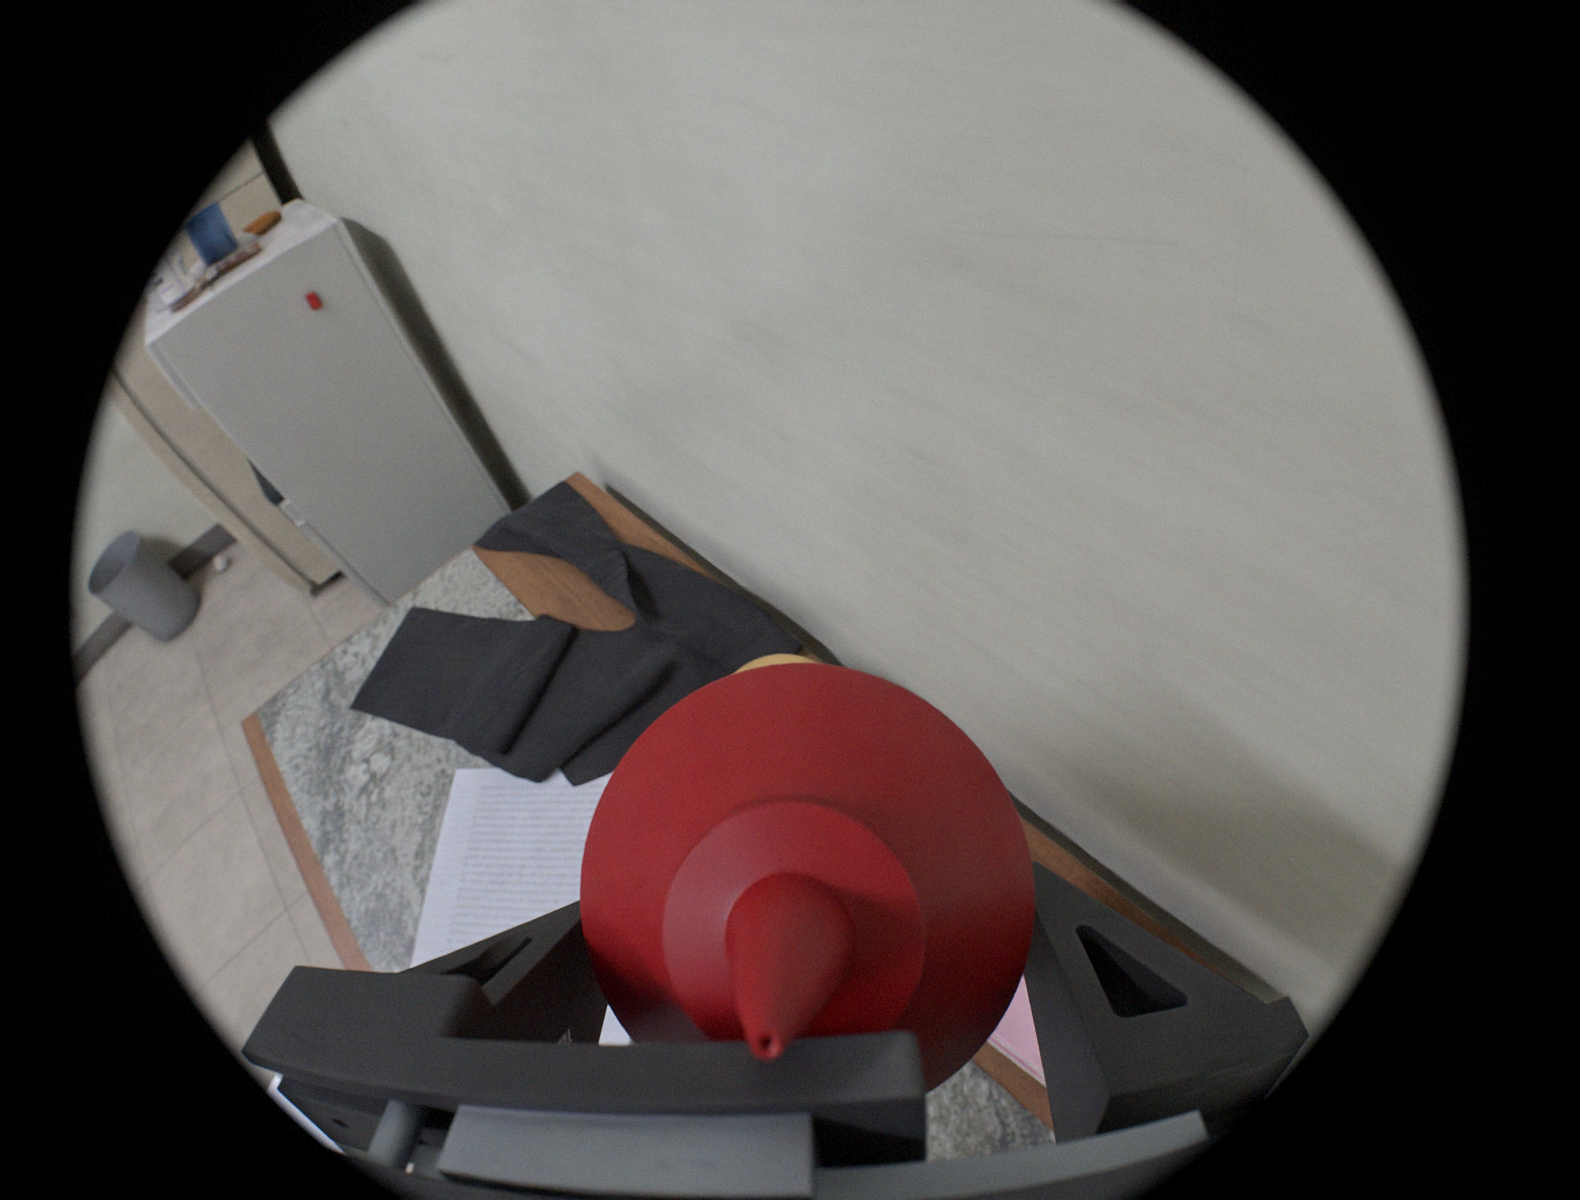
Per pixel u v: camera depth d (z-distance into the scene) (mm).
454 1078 61
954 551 406
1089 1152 52
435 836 577
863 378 361
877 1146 60
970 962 87
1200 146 166
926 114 227
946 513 386
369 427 1058
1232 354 204
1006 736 516
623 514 806
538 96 395
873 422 381
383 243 961
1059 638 384
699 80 293
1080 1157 52
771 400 447
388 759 631
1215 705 318
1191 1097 71
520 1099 59
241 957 1190
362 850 575
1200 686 318
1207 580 274
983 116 212
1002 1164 53
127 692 1676
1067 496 307
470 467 1258
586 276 526
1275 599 252
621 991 96
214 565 1961
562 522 791
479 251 669
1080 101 184
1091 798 477
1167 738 365
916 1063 58
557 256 540
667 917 79
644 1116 58
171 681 1679
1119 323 230
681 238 396
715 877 79
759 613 669
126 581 1560
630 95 334
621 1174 53
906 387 341
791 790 89
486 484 1309
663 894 88
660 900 88
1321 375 184
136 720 1607
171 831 1384
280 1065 62
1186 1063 71
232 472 1429
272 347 868
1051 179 211
